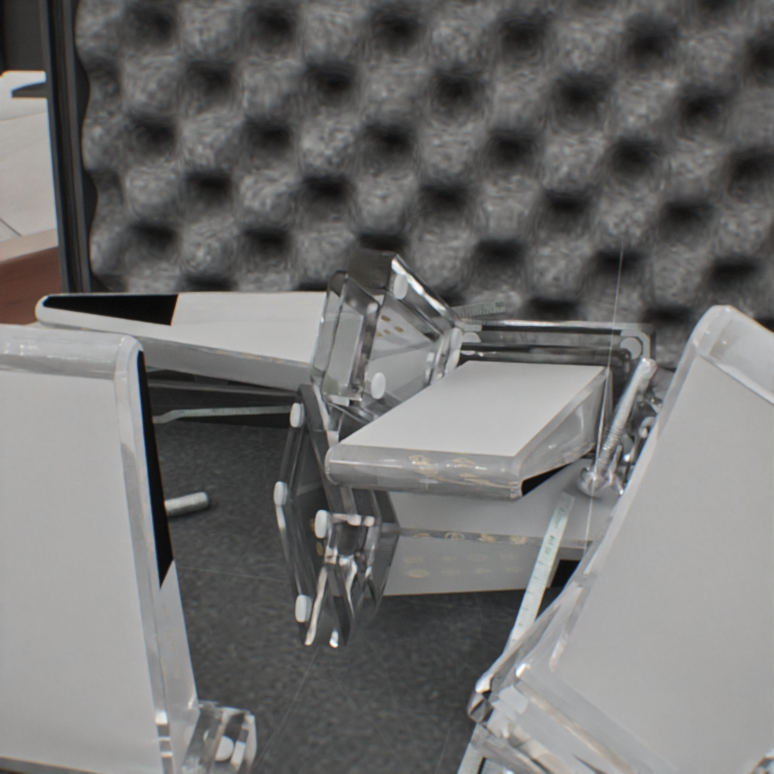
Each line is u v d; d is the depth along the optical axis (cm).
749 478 22.4
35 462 25.7
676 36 45.9
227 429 52.8
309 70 48.1
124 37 48.0
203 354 44.7
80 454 25.5
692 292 49.9
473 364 47.8
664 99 46.6
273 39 48.9
